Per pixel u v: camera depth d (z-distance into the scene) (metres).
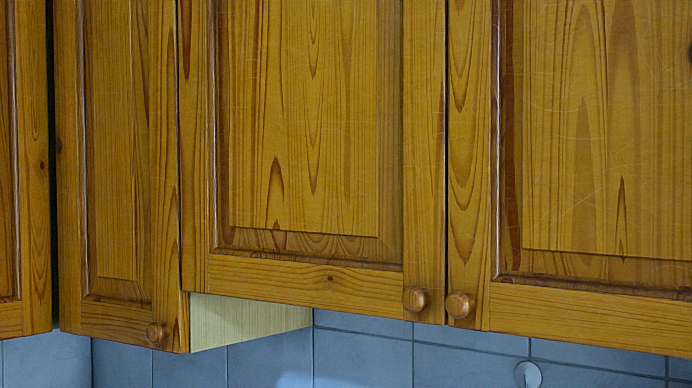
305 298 1.372
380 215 1.295
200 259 1.491
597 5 1.099
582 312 1.126
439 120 1.227
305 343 1.770
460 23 1.203
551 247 1.147
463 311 1.189
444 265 1.236
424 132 1.241
